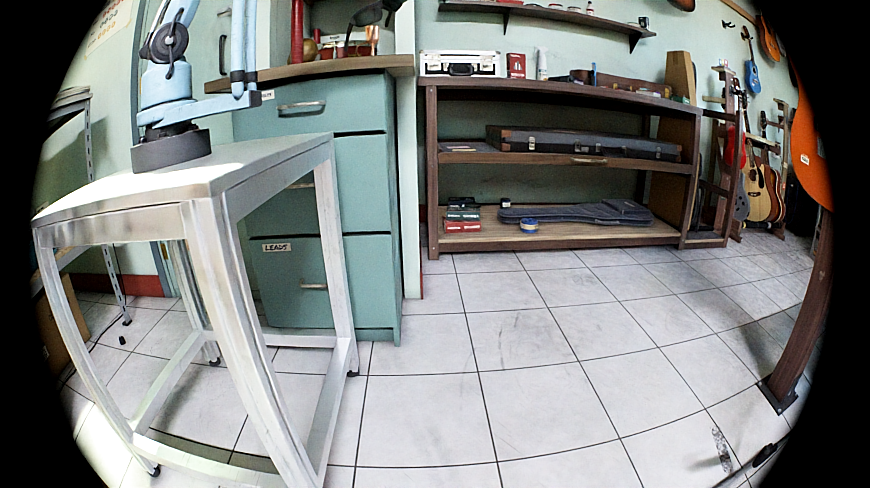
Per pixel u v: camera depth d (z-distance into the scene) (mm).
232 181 313
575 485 583
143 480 474
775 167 2052
